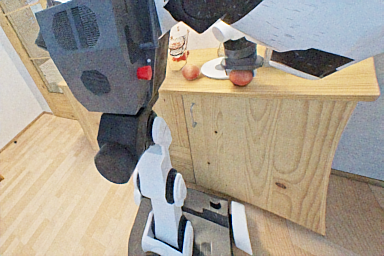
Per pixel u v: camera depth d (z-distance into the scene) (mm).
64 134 2491
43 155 2309
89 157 2033
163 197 822
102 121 616
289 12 391
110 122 599
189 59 1186
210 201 1129
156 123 635
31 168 2205
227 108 920
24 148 2547
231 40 708
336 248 1154
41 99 2887
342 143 1234
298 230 1194
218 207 1119
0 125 2617
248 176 1101
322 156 867
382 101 1082
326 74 463
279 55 453
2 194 2050
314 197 1000
